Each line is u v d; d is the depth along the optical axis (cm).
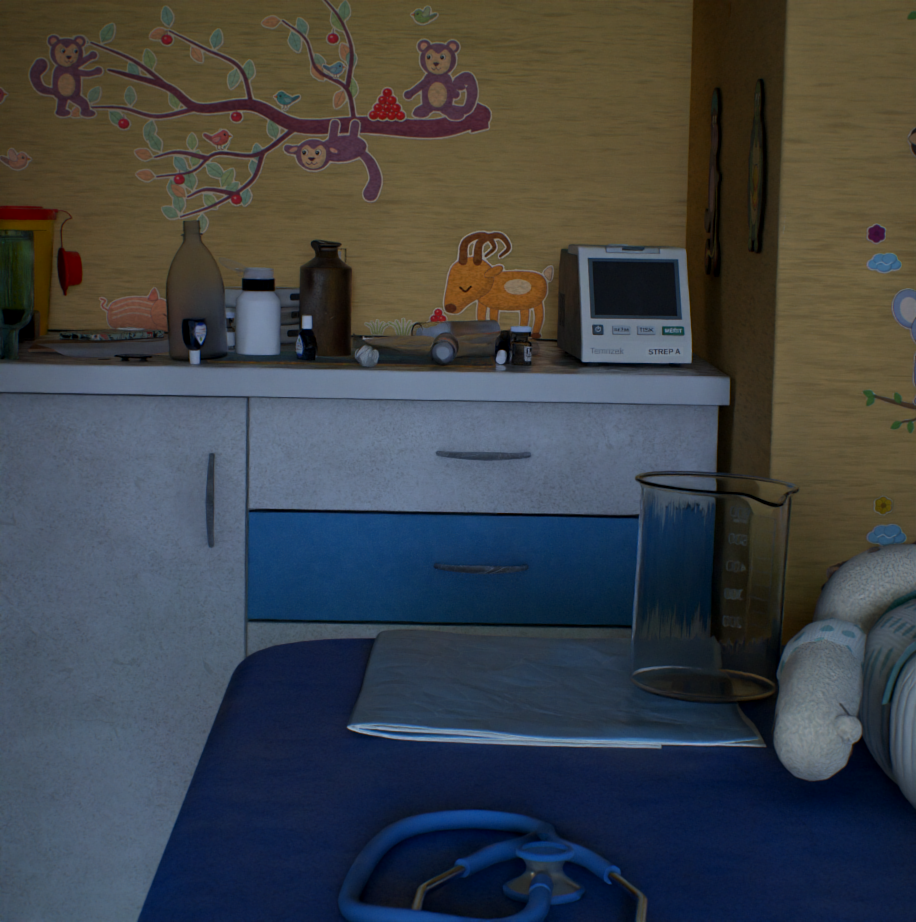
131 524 313.1
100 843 318.0
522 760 130.3
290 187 369.1
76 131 367.5
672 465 313.5
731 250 316.1
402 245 370.4
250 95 367.3
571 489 313.6
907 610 128.9
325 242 326.8
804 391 276.8
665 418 312.7
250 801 120.7
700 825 117.9
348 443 312.3
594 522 314.2
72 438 311.6
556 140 369.0
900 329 276.2
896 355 276.5
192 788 124.9
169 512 313.0
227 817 117.6
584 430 312.7
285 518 313.3
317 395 309.5
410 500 313.4
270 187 369.0
